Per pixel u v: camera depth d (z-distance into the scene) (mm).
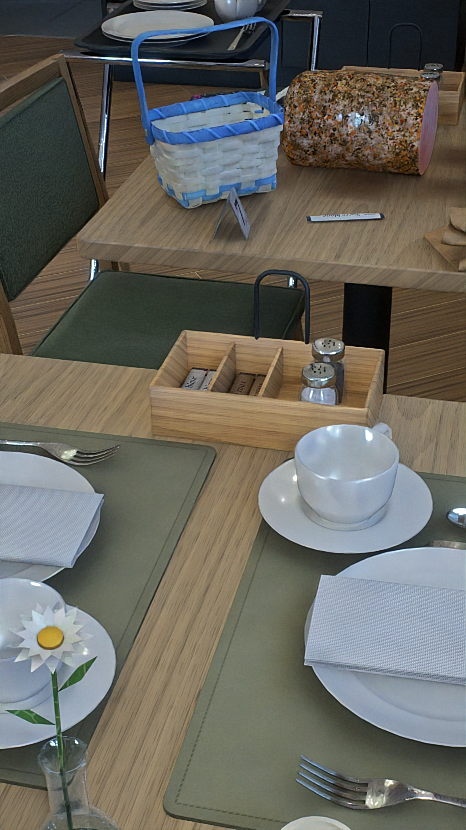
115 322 1996
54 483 1047
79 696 825
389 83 1682
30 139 1884
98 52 2146
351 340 1891
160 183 1674
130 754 807
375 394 1126
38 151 1909
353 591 900
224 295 2077
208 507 1047
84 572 968
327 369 1106
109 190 3766
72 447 1118
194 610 931
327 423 1094
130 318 2011
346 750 802
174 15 2271
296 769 789
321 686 853
